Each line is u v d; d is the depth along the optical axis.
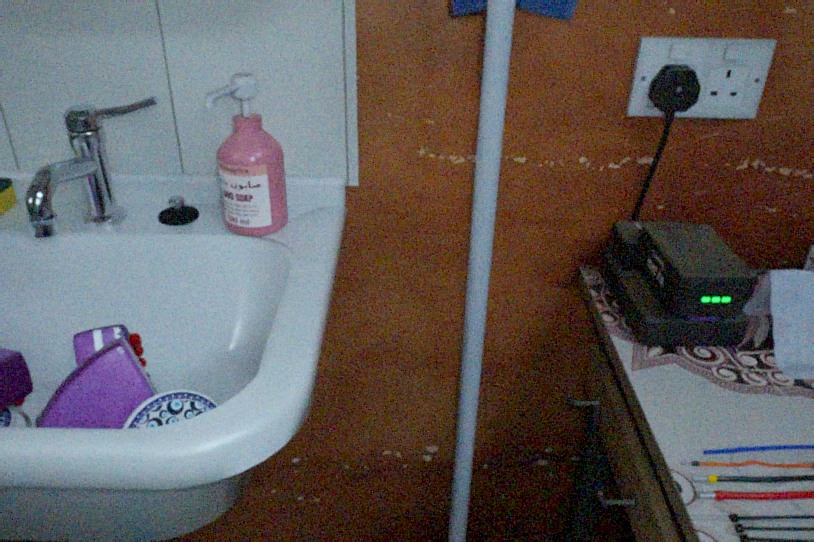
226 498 0.593
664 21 0.731
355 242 0.868
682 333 0.703
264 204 0.728
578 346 0.946
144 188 0.810
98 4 0.724
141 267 0.752
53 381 0.749
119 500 0.528
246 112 0.706
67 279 0.756
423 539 1.149
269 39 0.740
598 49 0.746
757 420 0.619
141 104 0.711
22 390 0.691
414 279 0.895
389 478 1.078
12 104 0.779
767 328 0.751
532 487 1.085
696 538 0.511
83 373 0.573
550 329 0.932
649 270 0.735
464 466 0.807
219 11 0.726
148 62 0.754
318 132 0.792
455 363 0.963
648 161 0.810
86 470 0.471
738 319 0.701
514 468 1.064
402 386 0.985
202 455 0.472
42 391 0.734
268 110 0.779
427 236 0.863
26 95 0.773
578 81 0.764
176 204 0.766
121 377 0.584
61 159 0.811
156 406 0.585
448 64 0.756
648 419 0.618
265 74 0.759
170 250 0.747
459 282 0.896
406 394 0.992
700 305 0.669
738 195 0.831
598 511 1.012
